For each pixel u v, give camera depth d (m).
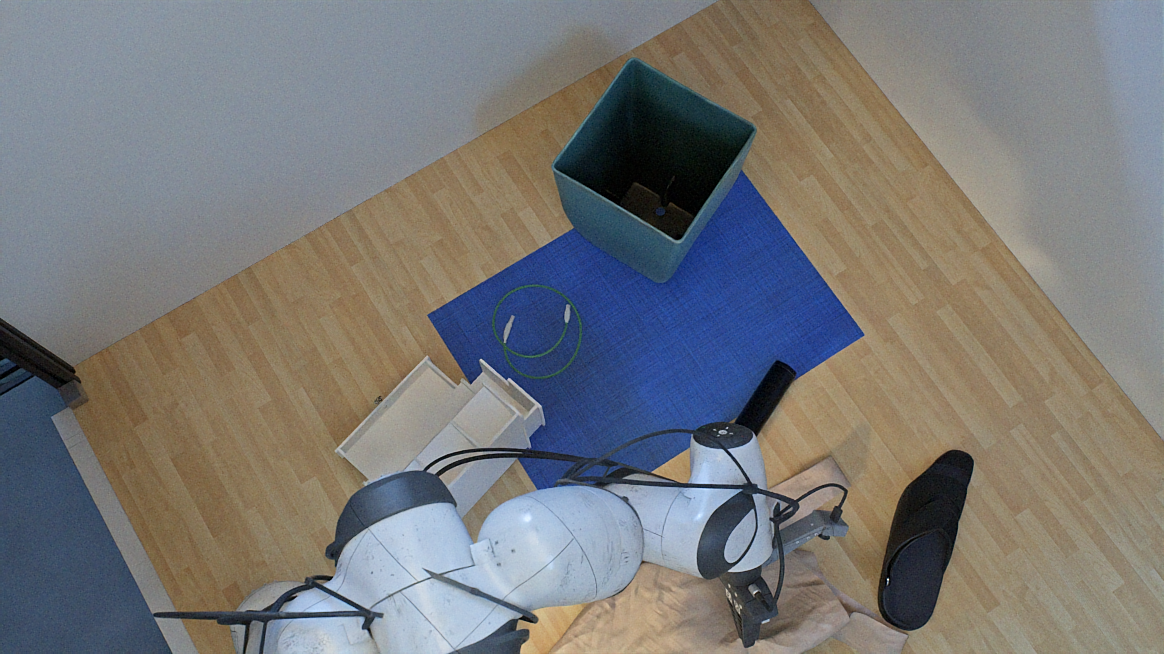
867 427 1.726
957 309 1.782
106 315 1.684
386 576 1.008
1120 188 1.494
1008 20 1.511
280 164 1.611
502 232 1.819
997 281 1.796
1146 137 1.400
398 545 1.015
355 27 1.449
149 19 1.237
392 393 1.690
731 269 1.800
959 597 1.652
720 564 1.308
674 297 1.786
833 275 1.799
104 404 1.735
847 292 1.790
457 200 1.836
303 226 1.792
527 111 1.883
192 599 1.650
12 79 1.198
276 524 1.682
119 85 1.296
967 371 1.753
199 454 1.712
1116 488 1.700
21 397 2.558
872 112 1.884
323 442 1.718
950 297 1.788
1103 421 1.730
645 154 1.779
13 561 2.451
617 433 1.722
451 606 1.001
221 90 1.404
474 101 1.768
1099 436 1.723
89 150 1.359
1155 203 1.450
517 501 1.055
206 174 1.532
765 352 1.760
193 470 1.705
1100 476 1.705
